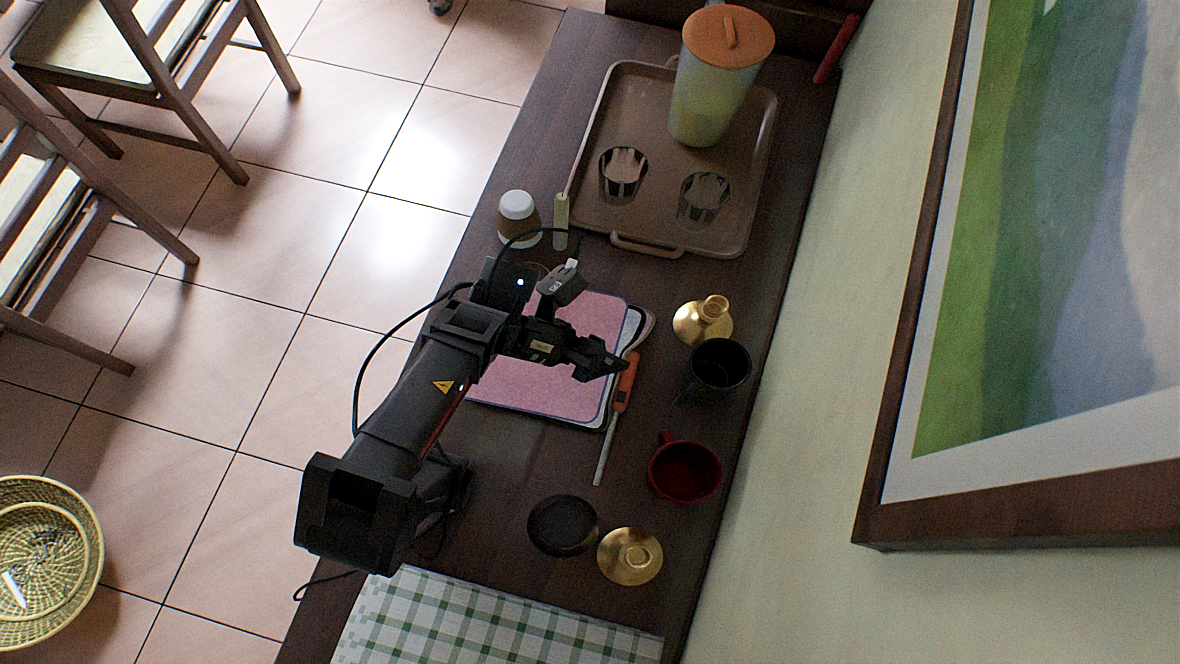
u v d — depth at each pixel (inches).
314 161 82.09
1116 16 14.27
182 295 76.38
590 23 49.14
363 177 81.46
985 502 13.15
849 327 28.17
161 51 64.82
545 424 39.81
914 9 34.39
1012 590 12.79
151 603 65.99
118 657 64.33
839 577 20.70
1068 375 12.20
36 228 58.58
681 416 40.06
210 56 68.04
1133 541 9.86
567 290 32.46
